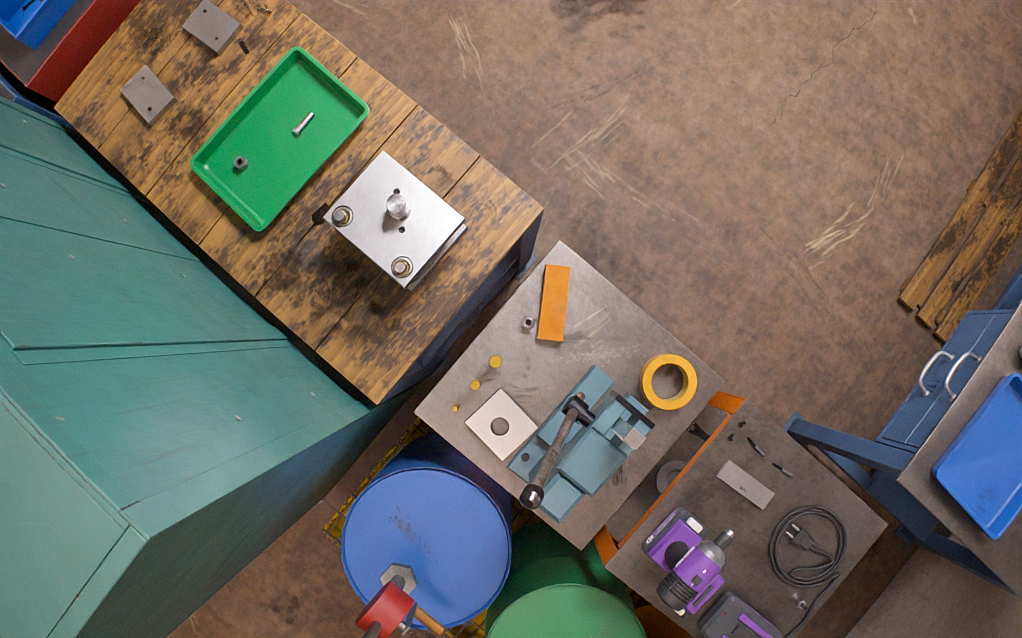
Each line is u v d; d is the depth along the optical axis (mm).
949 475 1441
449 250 1351
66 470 498
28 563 496
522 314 1551
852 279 2304
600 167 2311
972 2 2326
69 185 1110
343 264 1353
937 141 2314
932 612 1992
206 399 826
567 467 1235
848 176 2311
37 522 497
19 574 496
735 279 2304
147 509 527
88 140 1358
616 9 2322
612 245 2306
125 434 607
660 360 1499
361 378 1348
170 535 555
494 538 1606
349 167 1357
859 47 2321
